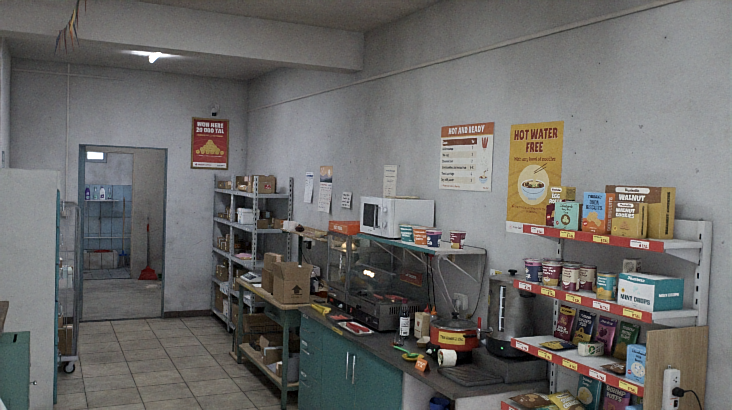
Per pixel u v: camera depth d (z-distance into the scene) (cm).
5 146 658.9
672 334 246.5
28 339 282.1
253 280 610.4
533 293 334.1
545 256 341.1
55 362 487.9
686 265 261.2
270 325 646.9
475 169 396.7
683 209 267.6
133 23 464.9
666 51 276.1
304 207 660.0
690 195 264.8
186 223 826.3
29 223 475.2
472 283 398.9
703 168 259.8
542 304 342.6
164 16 473.5
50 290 483.5
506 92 372.0
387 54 503.3
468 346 356.7
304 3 453.5
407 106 474.1
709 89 257.9
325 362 450.0
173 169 816.0
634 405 256.7
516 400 310.7
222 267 807.6
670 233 261.2
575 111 323.2
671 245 245.8
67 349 588.8
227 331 763.4
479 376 327.4
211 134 832.8
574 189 306.9
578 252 314.2
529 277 309.0
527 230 312.3
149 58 687.9
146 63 741.0
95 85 772.8
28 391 276.2
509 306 329.9
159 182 1111.1
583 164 317.9
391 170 494.3
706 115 258.9
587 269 289.6
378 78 515.8
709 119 257.7
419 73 459.5
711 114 257.0
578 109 321.4
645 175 284.9
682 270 262.8
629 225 261.7
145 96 797.2
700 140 261.1
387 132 501.4
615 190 280.0
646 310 249.8
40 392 484.4
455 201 416.8
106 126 780.4
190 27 481.7
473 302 397.7
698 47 262.6
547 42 342.1
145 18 468.1
